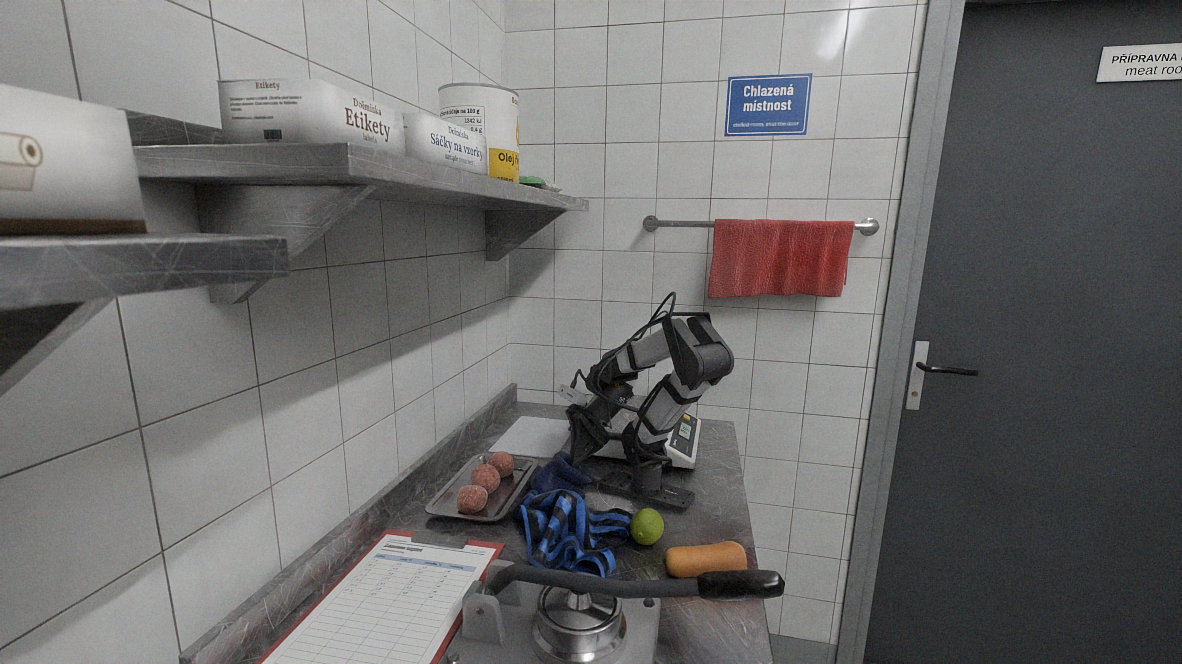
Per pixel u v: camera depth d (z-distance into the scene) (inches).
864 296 54.02
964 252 54.52
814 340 56.03
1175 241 50.40
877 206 52.05
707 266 56.90
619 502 40.91
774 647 64.61
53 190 10.47
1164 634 57.90
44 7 17.64
